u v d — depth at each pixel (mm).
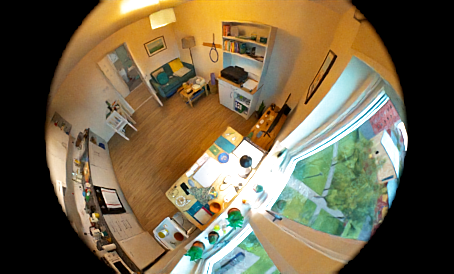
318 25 482
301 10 461
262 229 388
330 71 443
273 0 537
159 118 2420
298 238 181
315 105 549
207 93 2689
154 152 1974
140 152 1960
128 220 942
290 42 926
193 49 2200
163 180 1698
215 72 2430
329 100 417
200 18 1312
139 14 649
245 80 1827
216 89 2617
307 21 537
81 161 841
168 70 2629
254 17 903
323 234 123
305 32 676
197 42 1930
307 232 182
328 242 81
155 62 2266
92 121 1381
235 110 2408
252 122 2315
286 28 797
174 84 2539
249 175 1089
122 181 1571
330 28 398
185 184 1038
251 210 740
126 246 422
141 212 1302
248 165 797
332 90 367
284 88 1562
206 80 2917
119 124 1719
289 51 1040
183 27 1699
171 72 2749
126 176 1647
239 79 1677
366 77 150
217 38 1579
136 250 494
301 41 811
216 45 1720
